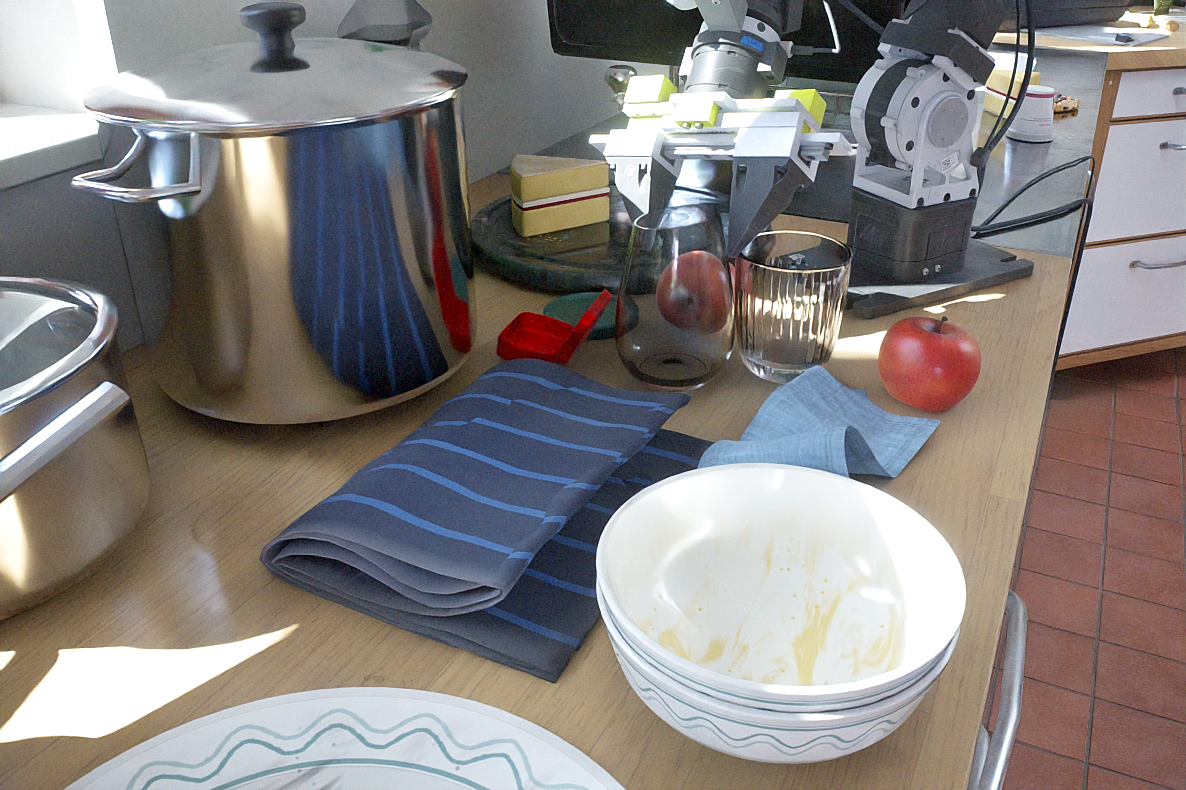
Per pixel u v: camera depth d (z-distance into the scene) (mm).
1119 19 2424
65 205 694
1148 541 2010
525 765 379
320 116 540
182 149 543
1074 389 2596
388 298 612
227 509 575
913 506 574
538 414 591
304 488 594
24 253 674
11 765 408
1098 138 2099
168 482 600
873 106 806
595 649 472
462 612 460
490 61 1143
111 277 743
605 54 1179
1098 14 2265
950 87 787
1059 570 1931
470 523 493
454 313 666
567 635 474
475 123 1143
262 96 547
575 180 919
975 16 761
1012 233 999
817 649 441
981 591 506
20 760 411
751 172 650
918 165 799
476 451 553
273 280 578
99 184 537
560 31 1160
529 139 1261
